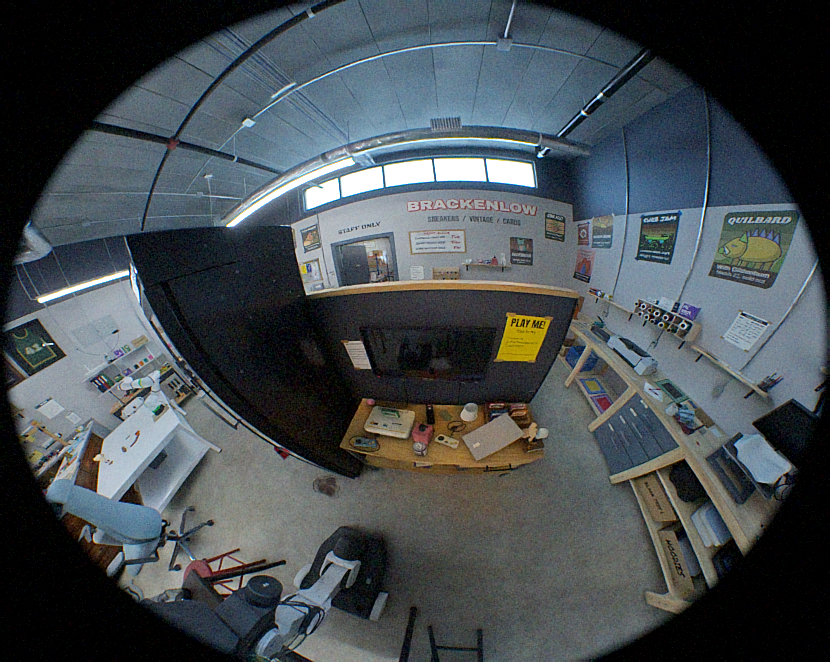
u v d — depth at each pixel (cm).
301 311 68.9
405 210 218.3
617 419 79.0
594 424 105.7
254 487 73.9
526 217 189.6
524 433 65.6
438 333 68.7
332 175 174.1
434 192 191.9
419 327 68.7
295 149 83.0
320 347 84.1
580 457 88.8
